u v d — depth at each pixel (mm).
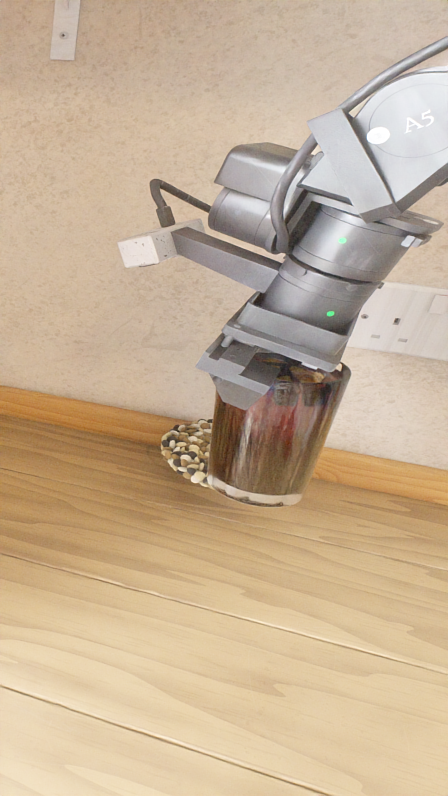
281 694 445
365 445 672
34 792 378
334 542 596
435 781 393
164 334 683
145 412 743
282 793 383
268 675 459
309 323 401
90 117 594
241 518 623
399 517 634
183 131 573
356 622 508
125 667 461
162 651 475
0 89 608
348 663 471
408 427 646
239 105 548
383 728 424
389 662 474
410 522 628
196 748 407
